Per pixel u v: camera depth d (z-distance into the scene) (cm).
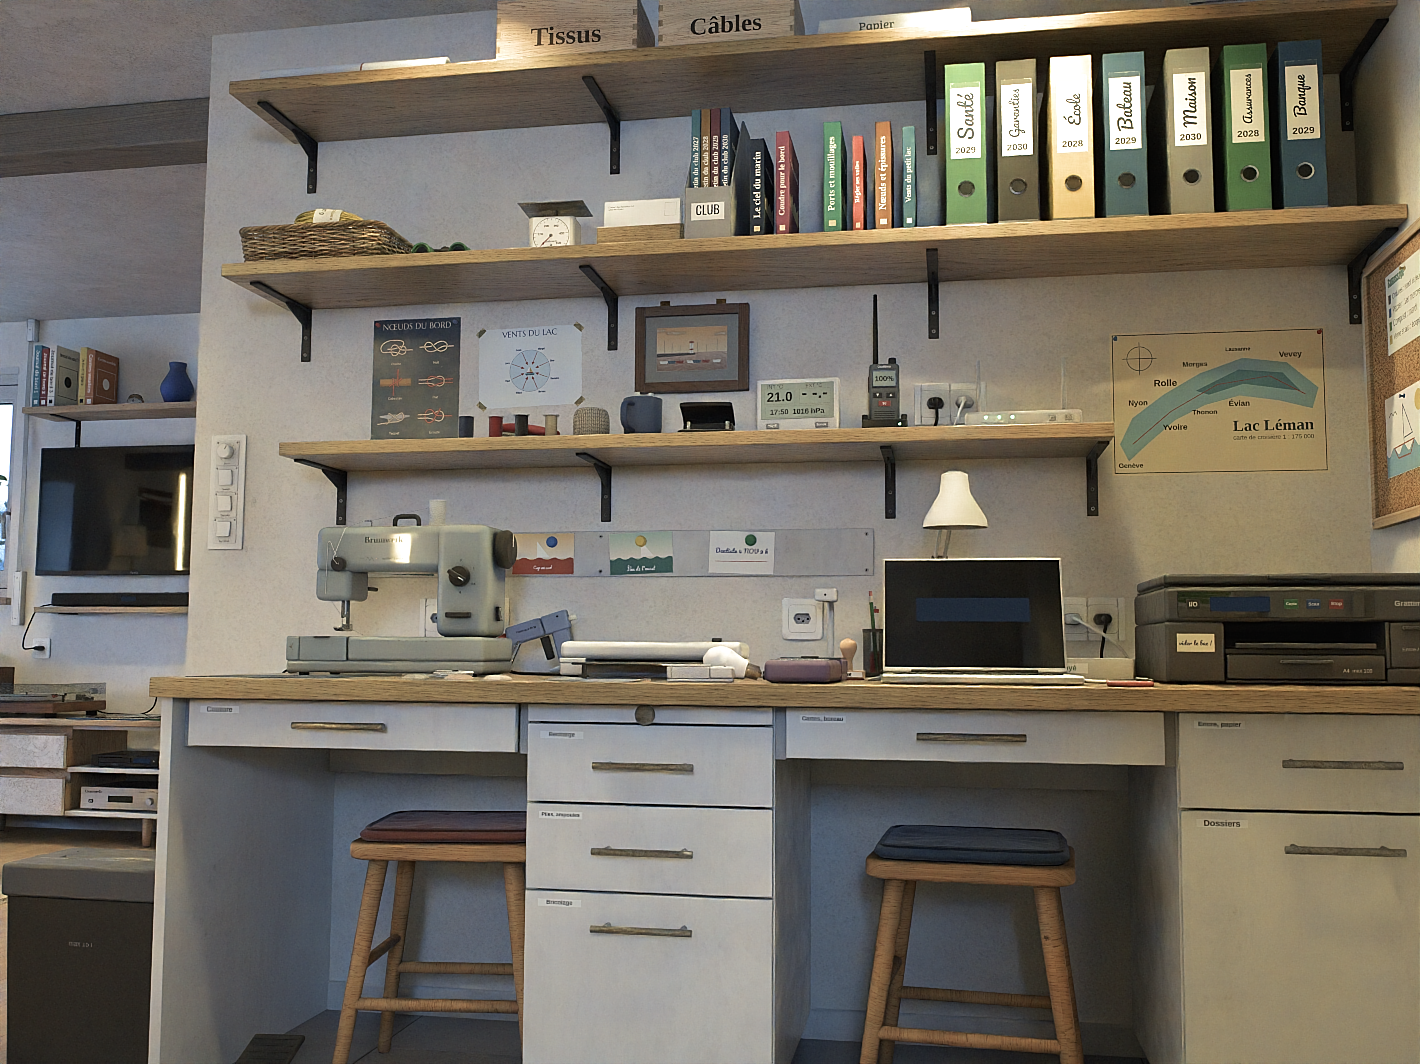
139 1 296.8
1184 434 264.9
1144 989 238.1
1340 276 262.1
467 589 247.7
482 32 300.6
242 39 311.8
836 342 279.5
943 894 265.9
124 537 564.2
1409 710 190.5
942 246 252.1
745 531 279.0
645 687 211.4
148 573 560.8
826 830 271.2
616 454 268.4
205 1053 239.3
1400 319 234.2
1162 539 264.0
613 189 291.6
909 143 255.9
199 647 300.3
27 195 425.5
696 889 213.1
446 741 222.9
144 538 562.4
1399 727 196.1
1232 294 265.6
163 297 550.2
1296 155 237.9
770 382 267.2
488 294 288.4
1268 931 197.0
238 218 307.9
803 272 270.2
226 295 306.7
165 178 409.8
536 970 216.7
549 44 271.3
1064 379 264.2
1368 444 257.5
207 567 301.7
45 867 239.7
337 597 254.1
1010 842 218.1
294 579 297.5
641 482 284.7
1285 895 197.0
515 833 230.8
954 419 272.8
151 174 406.4
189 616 301.4
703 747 214.9
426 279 276.8
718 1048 210.3
